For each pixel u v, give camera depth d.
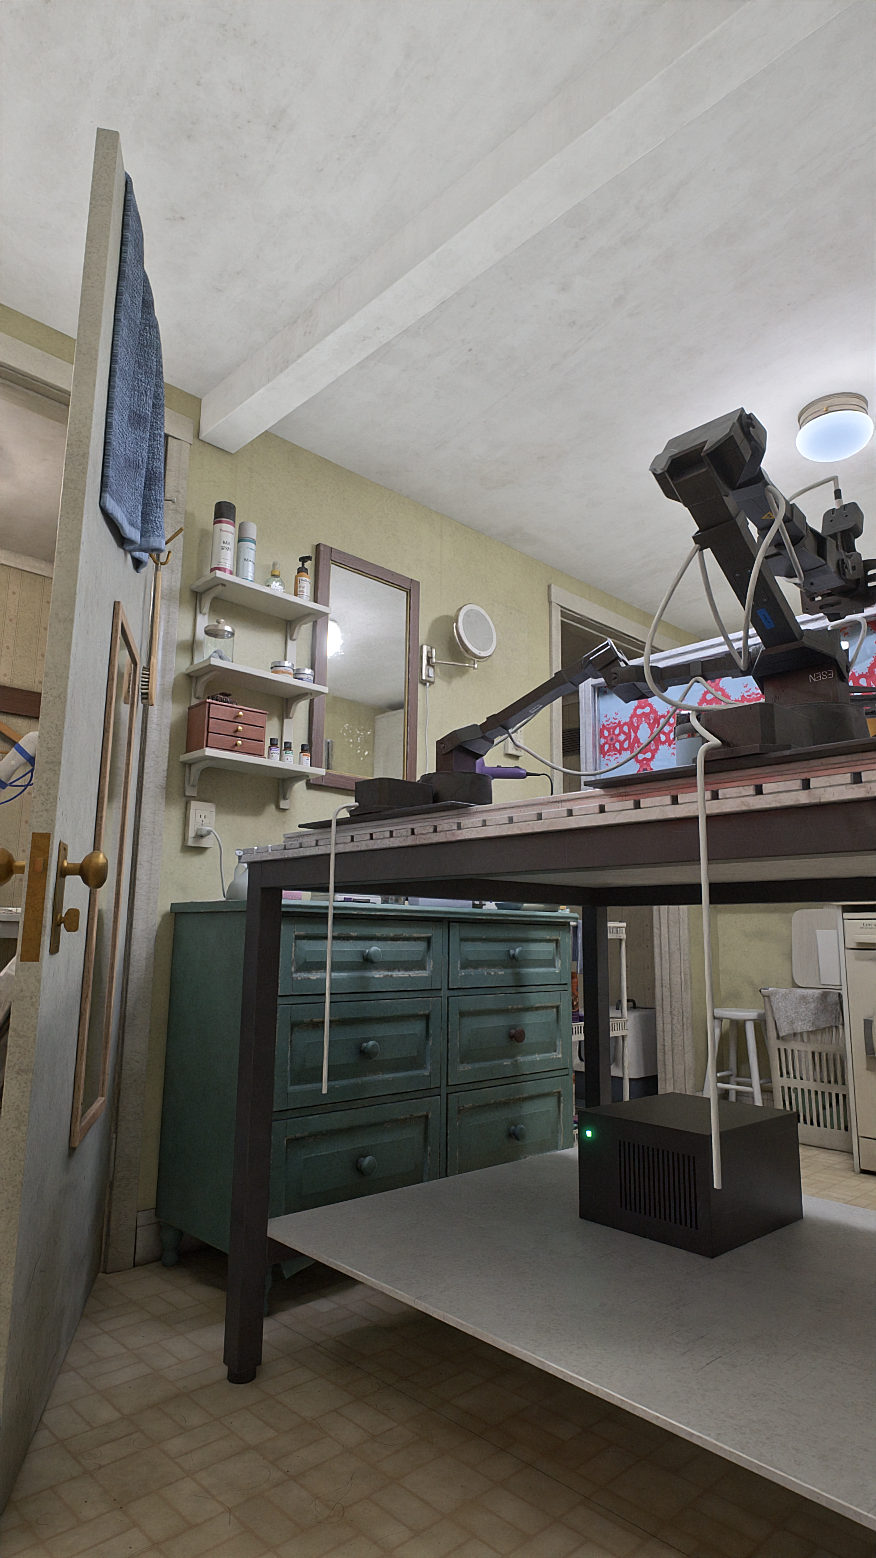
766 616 0.998
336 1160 1.865
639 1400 0.977
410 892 1.845
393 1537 1.096
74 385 1.323
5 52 1.453
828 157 1.625
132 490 1.610
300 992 1.851
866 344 2.131
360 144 1.613
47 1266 1.320
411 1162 2.008
